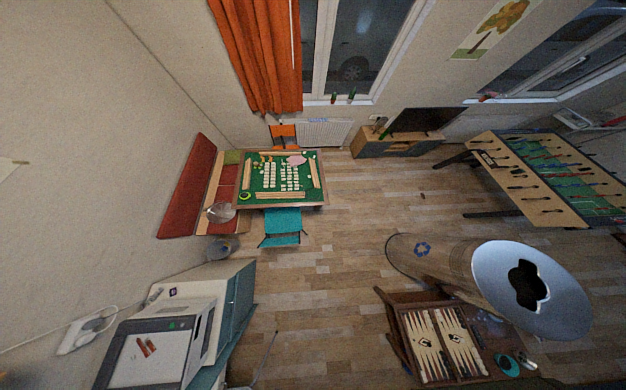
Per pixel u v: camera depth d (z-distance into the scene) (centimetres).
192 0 86.8
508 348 106.3
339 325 140.5
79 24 74.0
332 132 203.1
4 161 52.6
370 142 193.3
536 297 92.9
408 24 109.3
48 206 61.2
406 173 230.9
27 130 57.6
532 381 119.6
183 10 90.6
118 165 86.1
